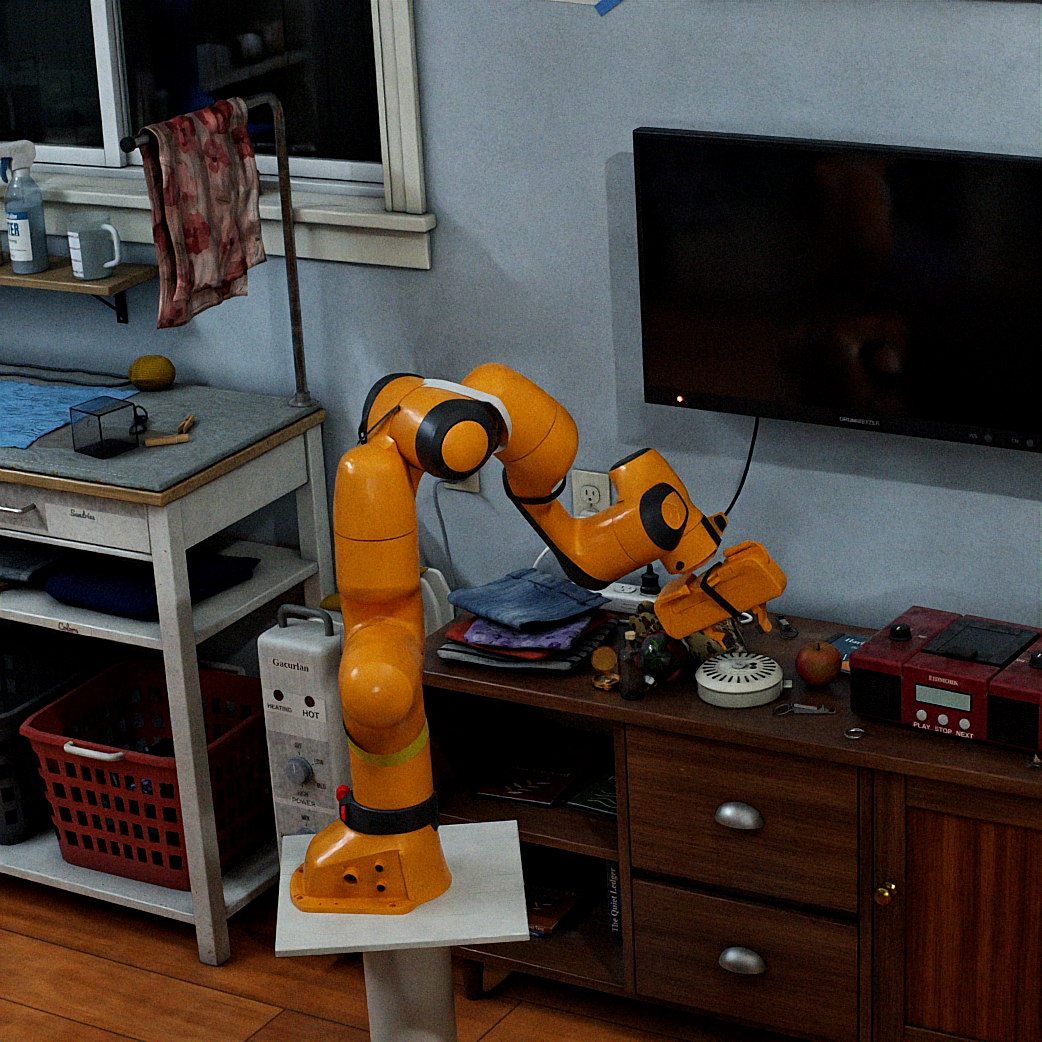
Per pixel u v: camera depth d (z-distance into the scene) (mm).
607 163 4161
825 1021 3962
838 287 3896
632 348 4251
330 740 4269
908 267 3826
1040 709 3668
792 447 4162
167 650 4337
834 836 3843
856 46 3877
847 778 3798
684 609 3859
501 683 4054
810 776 3830
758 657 3991
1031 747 3693
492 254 4328
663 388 4109
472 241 4339
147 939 4633
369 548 3461
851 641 4100
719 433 4221
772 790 3872
